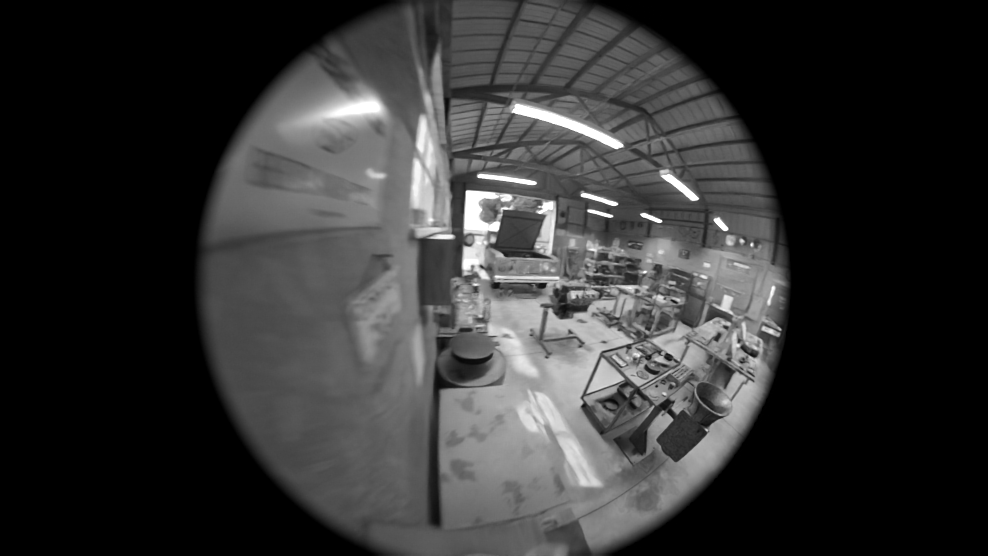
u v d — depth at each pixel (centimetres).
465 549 9.1
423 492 42.6
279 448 5.5
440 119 121.1
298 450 7.6
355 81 13.1
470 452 66.5
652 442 109.5
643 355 146.6
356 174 23.2
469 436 75.6
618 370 134.1
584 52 99.7
